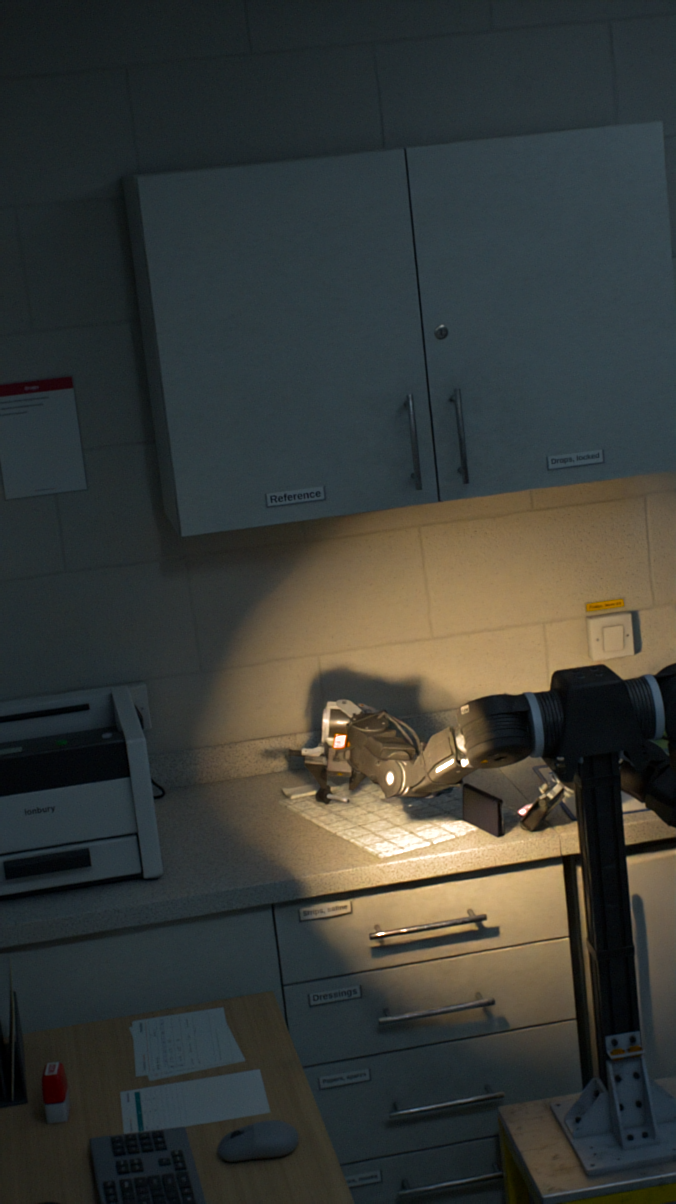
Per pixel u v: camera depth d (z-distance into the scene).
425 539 3.957
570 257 3.608
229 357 3.527
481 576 3.993
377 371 3.580
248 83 3.732
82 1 3.651
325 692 3.977
